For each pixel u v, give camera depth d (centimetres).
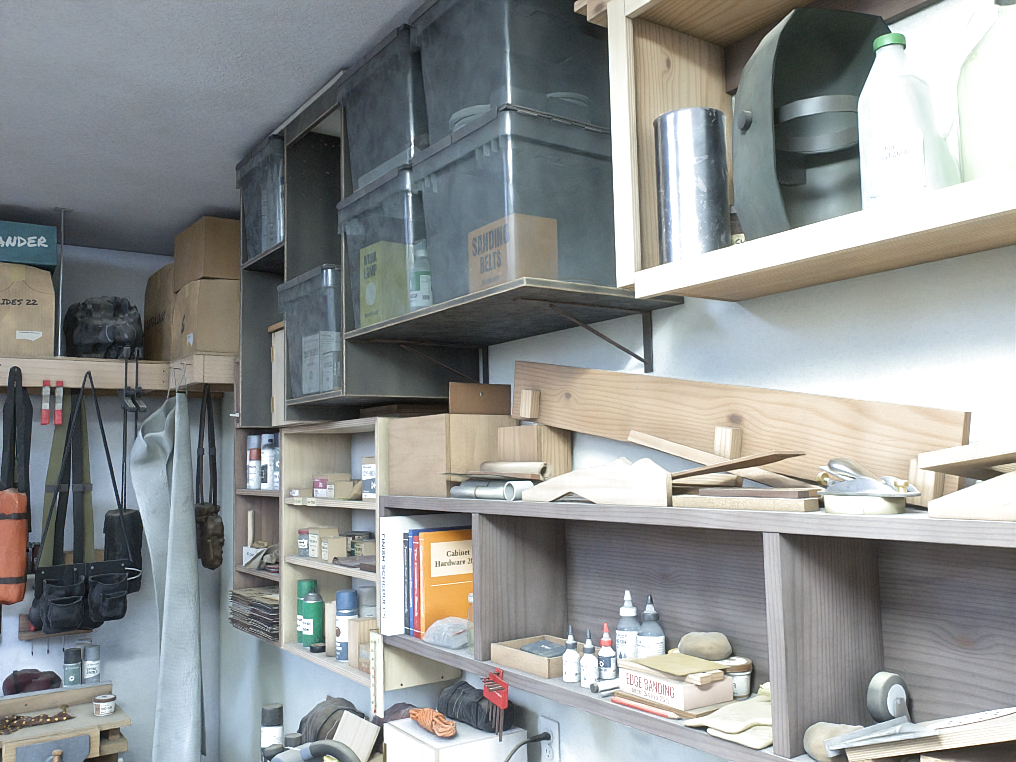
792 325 159.1
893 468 132.8
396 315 212.7
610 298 173.2
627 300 175.8
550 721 211.6
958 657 131.9
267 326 293.5
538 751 216.1
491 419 220.7
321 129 263.8
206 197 335.9
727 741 136.2
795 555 131.6
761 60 132.2
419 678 238.3
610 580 195.8
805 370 156.5
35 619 335.4
